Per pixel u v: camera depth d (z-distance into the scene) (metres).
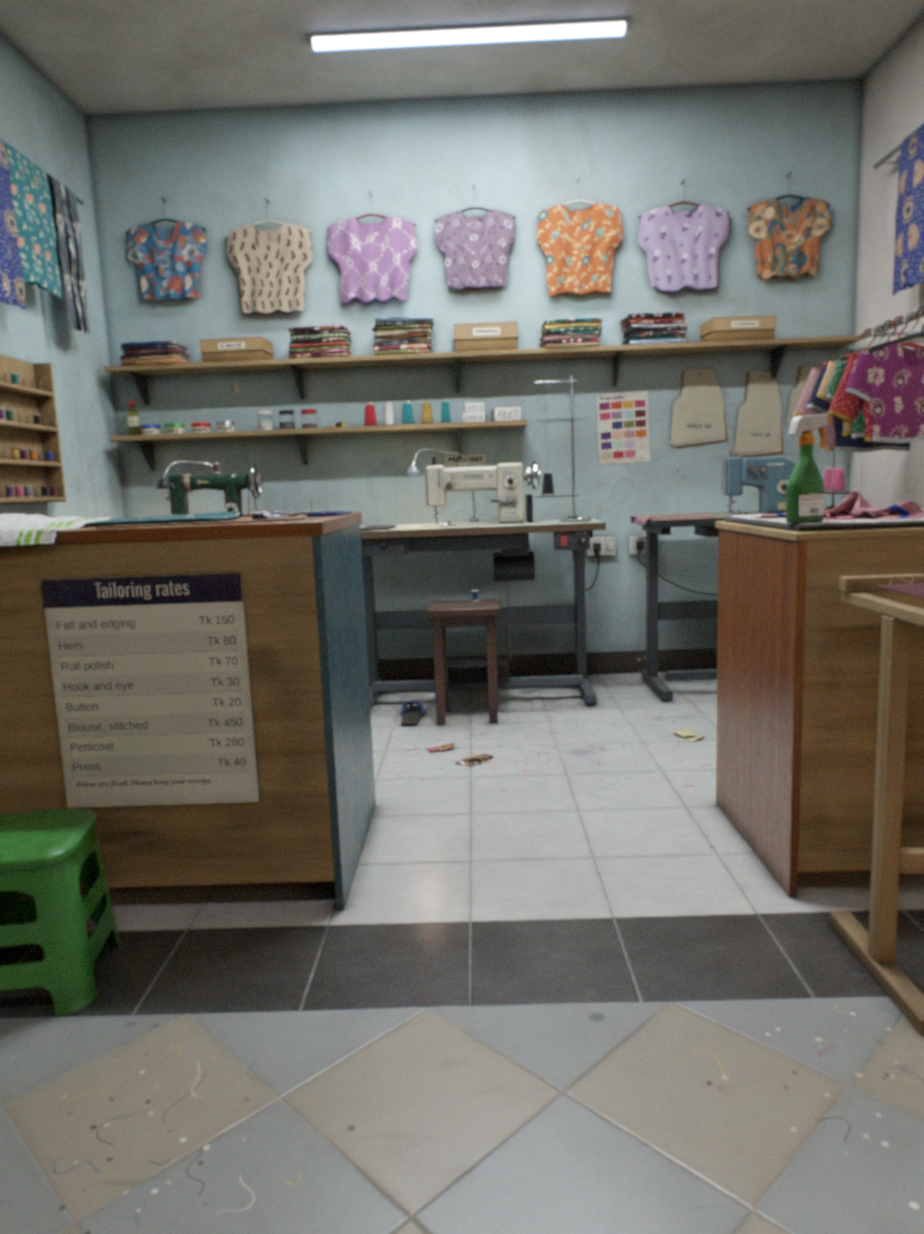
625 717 3.290
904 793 1.795
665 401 3.844
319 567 1.737
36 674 1.783
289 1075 1.336
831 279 3.750
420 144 3.688
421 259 3.763
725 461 3.487
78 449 3.512
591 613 4.004
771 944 1.658
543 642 4.029
